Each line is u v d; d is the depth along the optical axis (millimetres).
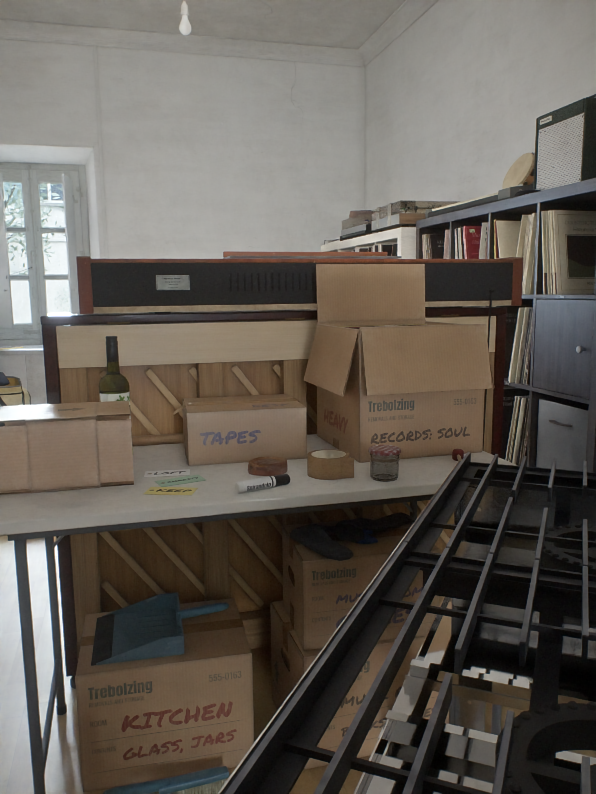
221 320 1935
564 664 954
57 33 4738
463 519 906
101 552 2002
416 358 1649
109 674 1563
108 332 1860
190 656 1622
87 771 1587
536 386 2675
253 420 1673
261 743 462
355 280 1951
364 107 5404
